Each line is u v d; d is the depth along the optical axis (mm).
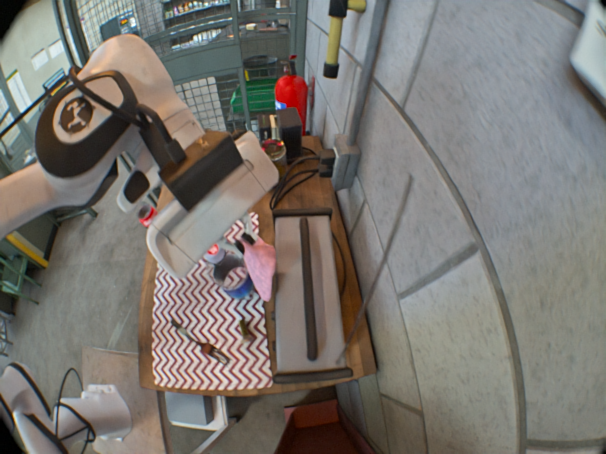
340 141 431
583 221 56
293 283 345
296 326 311
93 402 229
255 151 263
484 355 143
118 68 110
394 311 344
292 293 337
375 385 440
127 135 141
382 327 397
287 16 712
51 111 58
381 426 391
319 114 766
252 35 1251
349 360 415
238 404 953
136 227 1460
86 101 84
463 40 118
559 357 62
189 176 141
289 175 664
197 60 739
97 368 354
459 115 158
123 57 110
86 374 327
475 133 145
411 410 272
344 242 559
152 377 341
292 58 650
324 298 336
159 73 148
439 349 218
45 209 112
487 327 145
